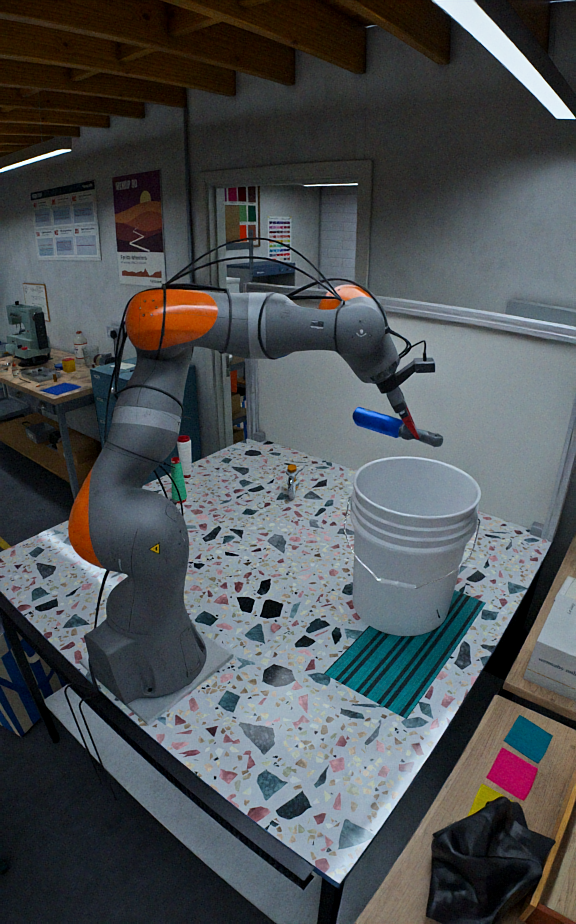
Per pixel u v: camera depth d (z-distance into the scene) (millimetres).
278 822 830
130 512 932
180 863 1481
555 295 1780
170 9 1481
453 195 1872
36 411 4896
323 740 991
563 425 1517
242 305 986
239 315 980
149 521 933
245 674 1148
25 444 4019
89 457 3752
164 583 977
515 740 1028
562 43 1417
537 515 1671
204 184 2591
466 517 1125
